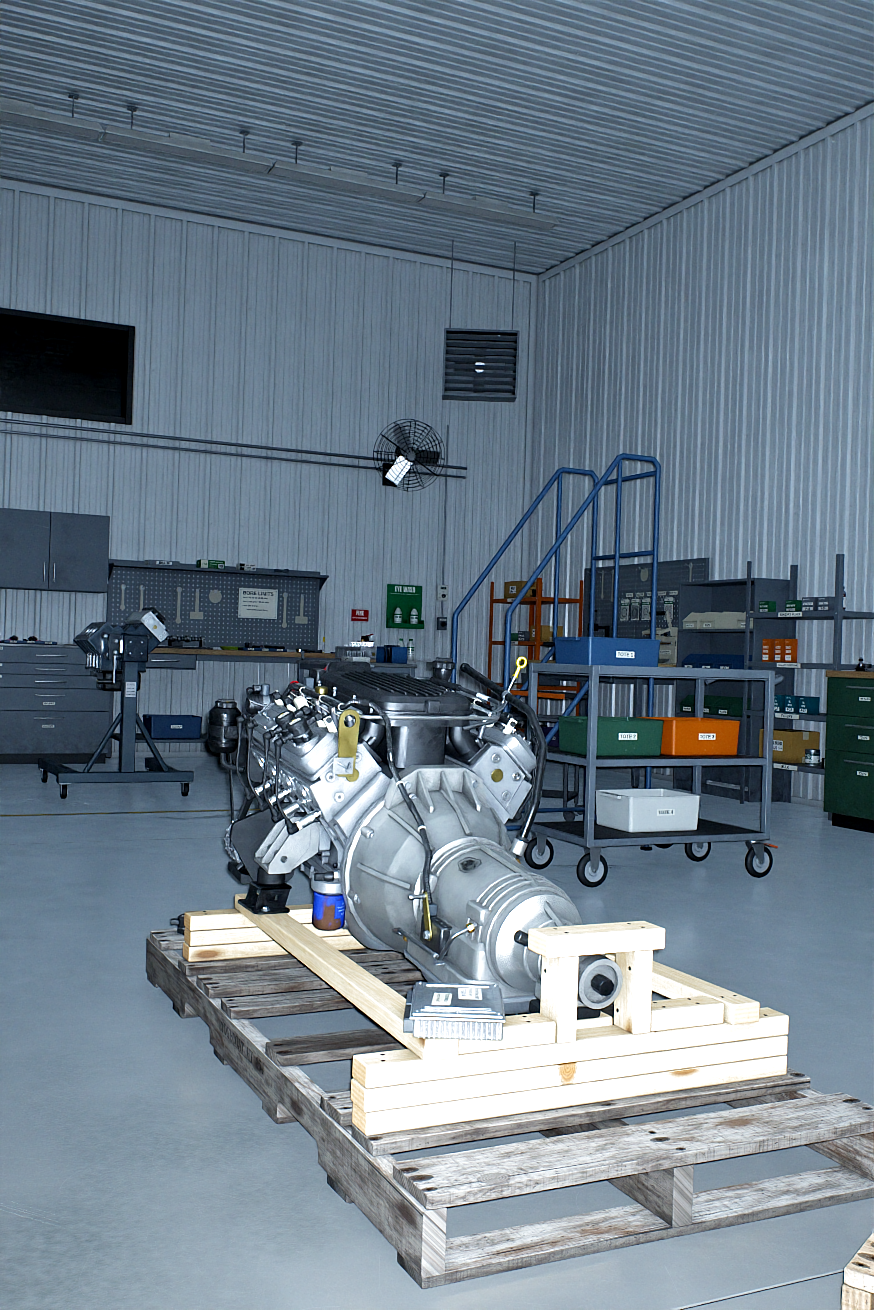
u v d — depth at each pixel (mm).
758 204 9003
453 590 11522
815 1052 3004
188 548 10472
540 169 9273
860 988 3619
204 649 9752
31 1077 2657
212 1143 2335
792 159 8691
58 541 9713
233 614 10587
